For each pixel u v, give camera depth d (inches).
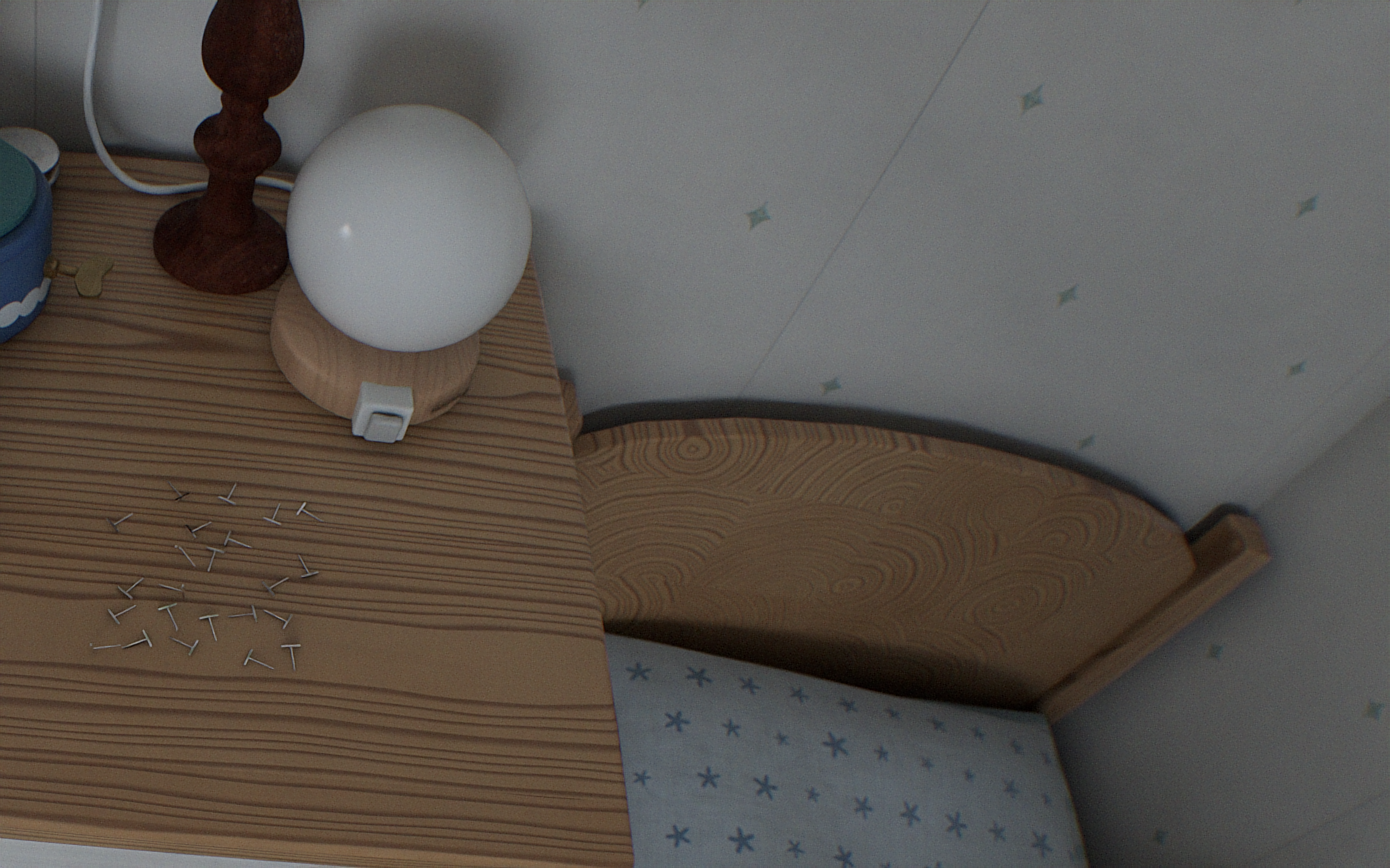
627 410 33.07
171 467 21.80
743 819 34.21
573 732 19.68
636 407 32.91
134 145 26.68
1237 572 32.14
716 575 36.75
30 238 21.27
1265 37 18.72
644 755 35.87
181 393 22.69
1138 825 37.66
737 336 29.95
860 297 28.04
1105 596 35.18
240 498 21.55
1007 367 29.23
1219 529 32.29
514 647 20.41
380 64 24.15
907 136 23.50
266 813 18.64
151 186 25.38
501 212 18.76
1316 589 29.80
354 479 21.95
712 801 34.59
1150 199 23.31
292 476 21.88
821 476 31.90
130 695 19.49
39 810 18.43
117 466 21.73
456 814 18.82
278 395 22.84
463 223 18.56
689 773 35.12
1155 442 30.68
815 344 29.76
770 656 40.76
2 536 20.83
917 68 21.91
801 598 37.38
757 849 33.71
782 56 22.40
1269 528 31.88
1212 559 32.61
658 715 36.36
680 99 23.85
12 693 19.37
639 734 36.29
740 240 27.09
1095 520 31.79
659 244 27.61
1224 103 20.45
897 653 39.78
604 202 26.72
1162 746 36.74
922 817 34.82
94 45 22.95
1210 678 34.52
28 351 22.99
